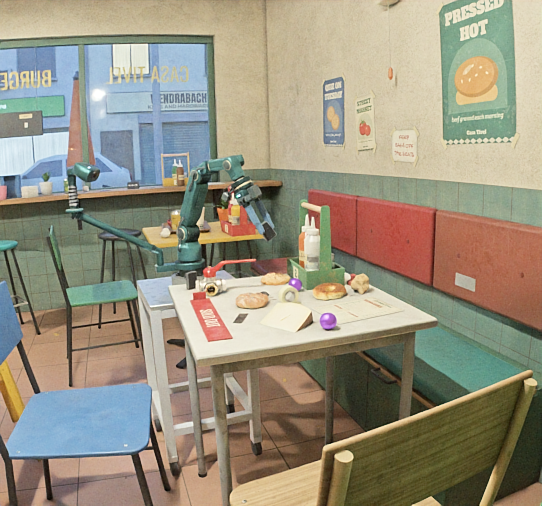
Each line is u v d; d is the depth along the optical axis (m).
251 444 1.855
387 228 2.339
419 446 0.616
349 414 2.114
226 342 1.093
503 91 1.573
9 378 1.698
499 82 1.585
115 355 2.835
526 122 1.497
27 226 3.564
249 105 3.980
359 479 0.583
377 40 2.316
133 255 3.895
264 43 3.916
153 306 1.558
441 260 1.954
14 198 3.301
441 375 1.474
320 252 1.484
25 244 3.583
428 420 0.603
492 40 1.581
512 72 1.518
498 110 1.611
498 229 1.619
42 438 1.173
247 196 1.472
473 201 1.806
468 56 1.715
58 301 3.752
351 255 2.855
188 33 3.695
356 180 2.704
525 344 1.598
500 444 0.728
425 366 1.547
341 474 0.535
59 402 1.372
